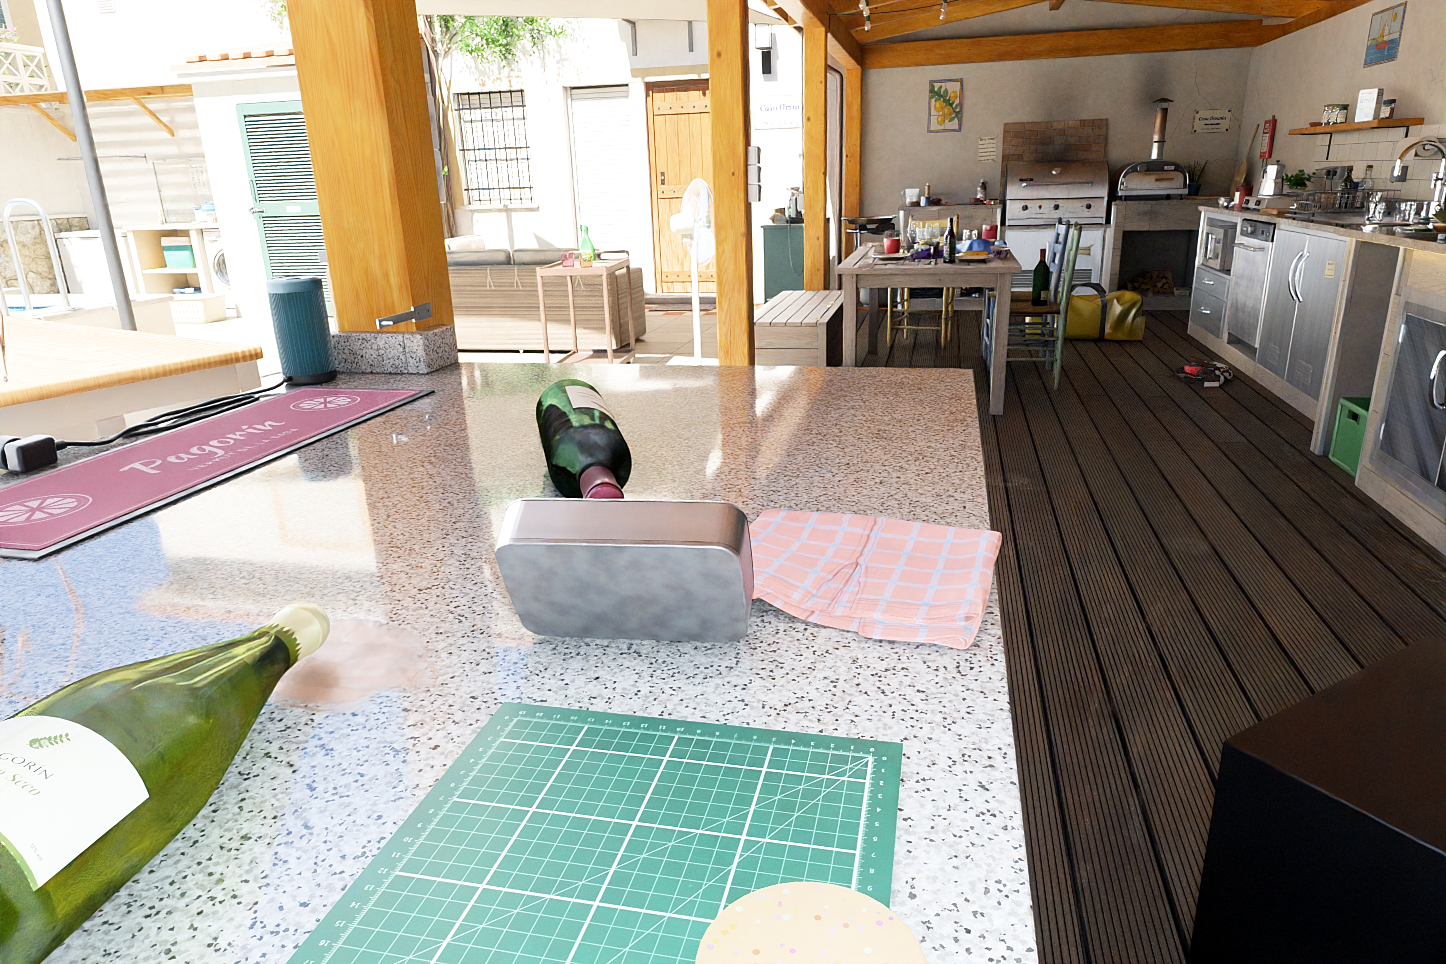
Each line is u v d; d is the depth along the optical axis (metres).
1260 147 7.443
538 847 0.407
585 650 0.581
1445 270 2.995
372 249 1.442
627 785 0.446
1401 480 3.211
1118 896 1.615
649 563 0.535
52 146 10.477
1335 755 0.958
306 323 1.372
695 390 1.279
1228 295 5.879
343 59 1.357
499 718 0.506
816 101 6.063
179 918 0.377
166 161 10.442
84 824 0.337
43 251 10.393
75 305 6.653
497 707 0.521
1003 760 0.460
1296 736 0.992
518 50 9.166
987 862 0.393
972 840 0.406
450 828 0.421
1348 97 5.825
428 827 0.422
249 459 1.006
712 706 0.515
